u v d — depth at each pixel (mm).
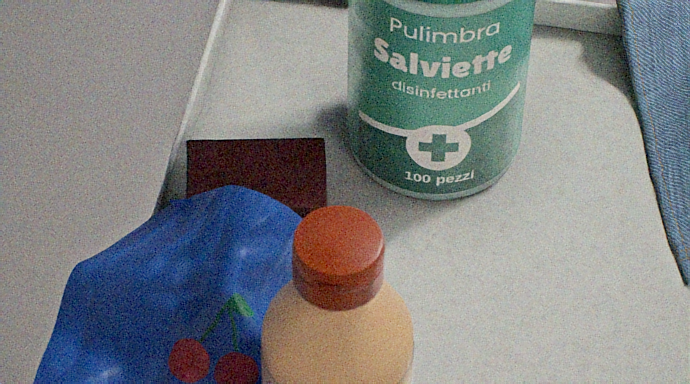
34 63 2351
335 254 854
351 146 1158
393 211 1140
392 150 1119
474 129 1101
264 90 1198
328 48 1221
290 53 1218
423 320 1091
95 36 2379
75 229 2192
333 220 866
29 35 2380
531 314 1094
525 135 1177
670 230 1128
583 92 1199
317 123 1182
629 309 1097
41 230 2191
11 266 2159
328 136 1175
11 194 2223
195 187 1083
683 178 1143
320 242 858
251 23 1234
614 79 1206
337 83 1203
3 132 2281
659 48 1194
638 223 1135
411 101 1084
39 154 2261
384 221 1135
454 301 1099
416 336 1084
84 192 2226
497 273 1112
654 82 1189
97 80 2334
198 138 1174
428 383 1065
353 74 1112
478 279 1109
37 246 2177
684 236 1123
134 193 2225
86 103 2311
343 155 1166
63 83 2331
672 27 1195
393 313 892
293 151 1099
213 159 1095
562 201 1145
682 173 1145
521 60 1091
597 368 1072
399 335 894
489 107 1094
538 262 1117
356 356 880
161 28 2389
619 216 1139
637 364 1073
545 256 1120
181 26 2391
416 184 1132
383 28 1056
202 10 2408
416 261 1117
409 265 1115
